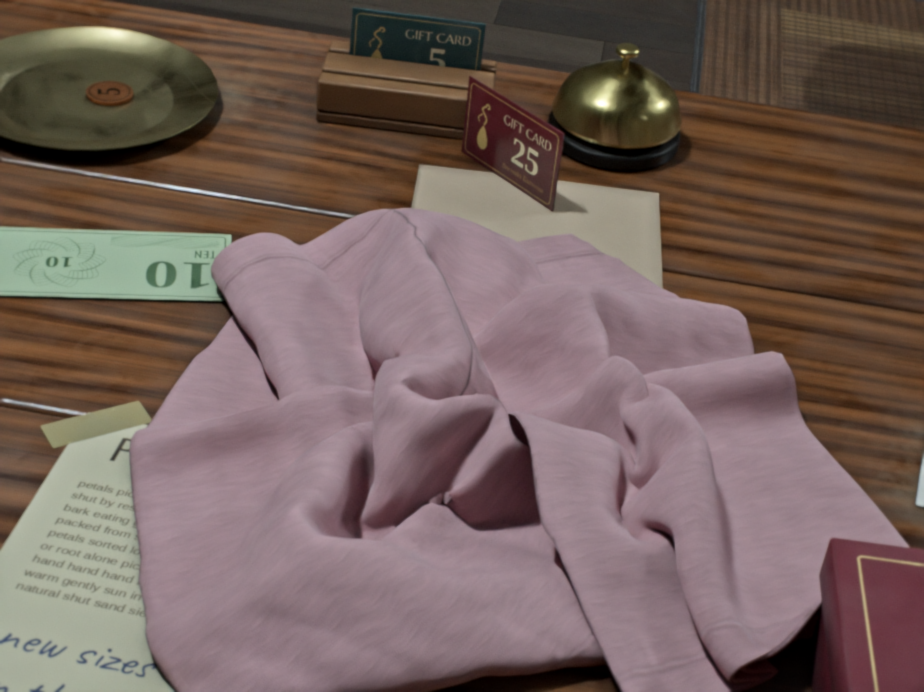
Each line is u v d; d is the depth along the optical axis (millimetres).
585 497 767
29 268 930
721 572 749
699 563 747
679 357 906
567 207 1041
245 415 805
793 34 3466
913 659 668
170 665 699
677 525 758
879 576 706
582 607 732
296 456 803
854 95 3268
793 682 738
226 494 789
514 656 711
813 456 856
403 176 1053
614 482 790
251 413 805
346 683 692
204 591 727
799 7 3578
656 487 780
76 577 746
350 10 3365
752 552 797
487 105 1049
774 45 3415
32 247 947
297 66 1158
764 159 1117
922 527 831
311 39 1193
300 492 741
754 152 1123
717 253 1017
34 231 960
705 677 729
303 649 695
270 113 1102
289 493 747
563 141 1089
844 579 702
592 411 826
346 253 955
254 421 805
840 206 1077
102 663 707
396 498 774
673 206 1056
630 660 723
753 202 1070
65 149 1040
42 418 832
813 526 817
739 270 1004
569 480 772
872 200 1087
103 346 883
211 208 1002
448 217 944
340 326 904
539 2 3483
